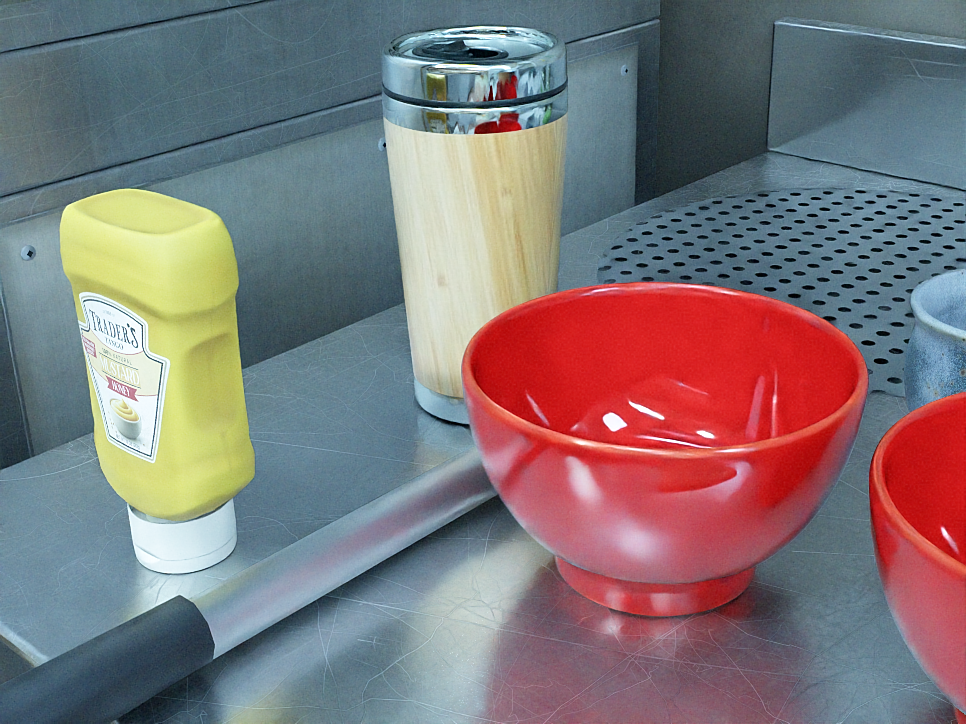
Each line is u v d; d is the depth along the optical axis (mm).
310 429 657
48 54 670
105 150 708
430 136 590
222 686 482
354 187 842
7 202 676
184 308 487
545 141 600
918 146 966
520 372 559
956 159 949
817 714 461
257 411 675
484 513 583
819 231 881
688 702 468
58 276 706
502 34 641
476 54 624
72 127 691
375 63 830
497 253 612
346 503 593
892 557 409
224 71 750
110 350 514
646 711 465
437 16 858
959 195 946
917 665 483
